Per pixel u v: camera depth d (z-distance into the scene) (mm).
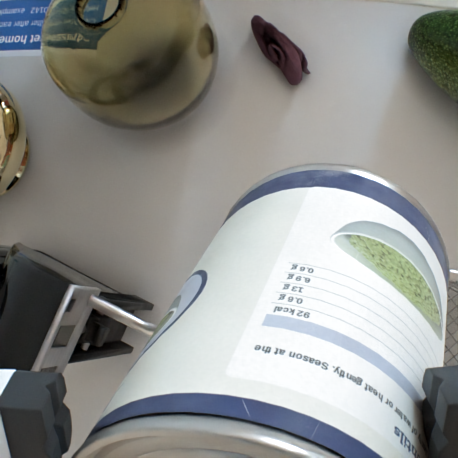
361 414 115
